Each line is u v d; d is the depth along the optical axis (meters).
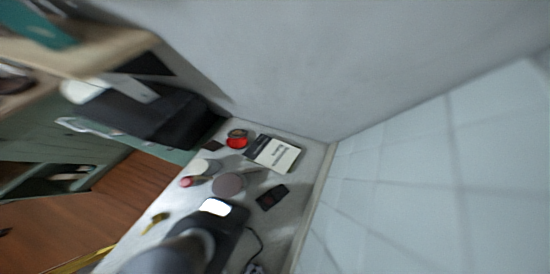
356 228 0.220
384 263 0.156
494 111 0.134
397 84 0.212
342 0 0.143
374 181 0.238
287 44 0.211
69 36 0.247
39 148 0.920
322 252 0.269
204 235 0.262
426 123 0.199
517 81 0.129
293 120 0.473
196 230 0.267
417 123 0.214
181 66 0.385
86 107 0.463
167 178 1.371
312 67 0.236
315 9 0.158
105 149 1.260
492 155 0.120
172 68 0.414
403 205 0.169
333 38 0.181
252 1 0.172
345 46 0.185
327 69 0.229
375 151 0.276
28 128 0.844
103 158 1.284
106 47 0.257
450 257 0.112
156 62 0.381
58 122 0.888
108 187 1.340
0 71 1.079
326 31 0.175
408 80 0.200
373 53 0.181
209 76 0.384
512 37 0.127
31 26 0.217
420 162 0.177
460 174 0.133
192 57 0.327
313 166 0.530
